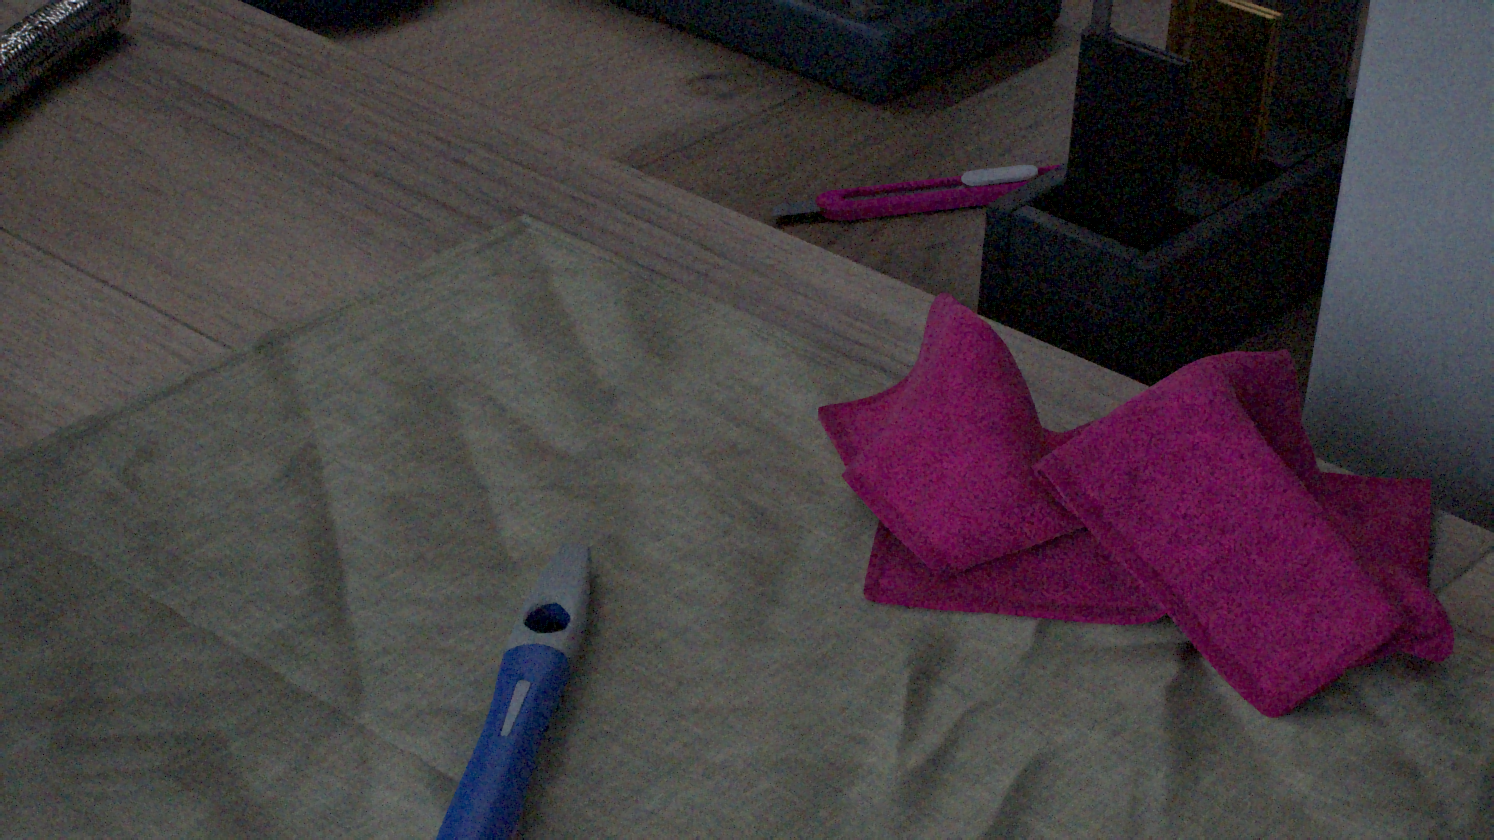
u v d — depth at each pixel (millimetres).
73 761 682
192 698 705
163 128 967
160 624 730
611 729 699
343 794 676
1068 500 745
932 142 1115
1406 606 728
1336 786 689
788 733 700
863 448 803
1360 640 716
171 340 850
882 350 857
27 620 730
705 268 896
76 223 909
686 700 710
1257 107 972
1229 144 985
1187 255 938
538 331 859
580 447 806
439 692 710
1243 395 770
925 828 672
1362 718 712
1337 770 694
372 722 699
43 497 777
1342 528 761
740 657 725
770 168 1092
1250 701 714
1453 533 784
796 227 1053
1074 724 707
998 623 741
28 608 734
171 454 797
